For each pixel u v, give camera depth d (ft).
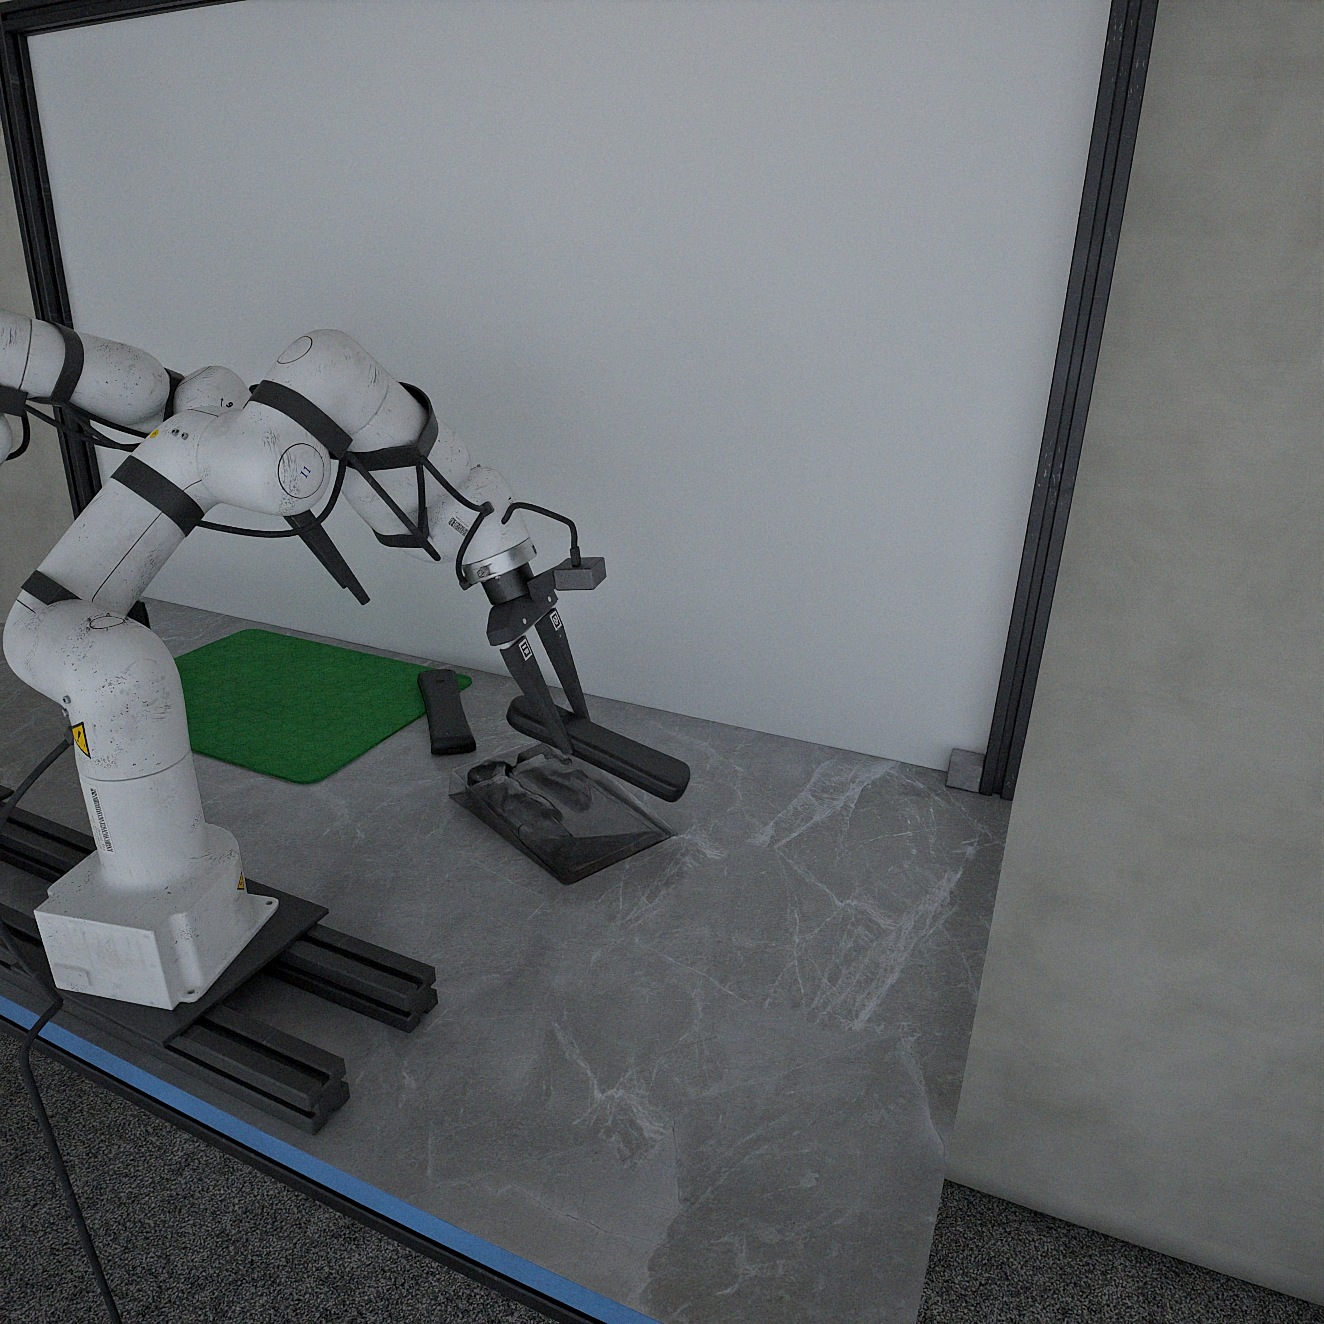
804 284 3.408
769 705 4.066
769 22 3.150
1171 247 3.205
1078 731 3.922
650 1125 2.193
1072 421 3.082
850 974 2.697
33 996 2.494
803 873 3.155
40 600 2.285
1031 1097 4.636
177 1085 2.244
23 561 6.611
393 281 4.107
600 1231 1.937
